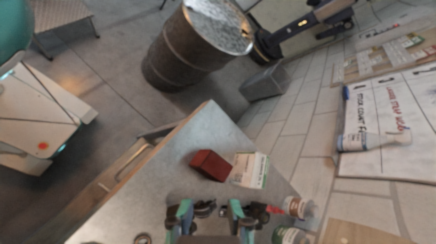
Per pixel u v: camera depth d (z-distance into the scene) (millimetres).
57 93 783
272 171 529
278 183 537
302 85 1497
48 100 708
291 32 1647
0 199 672
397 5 1573
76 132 806
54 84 779
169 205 319
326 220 493
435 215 359
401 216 382
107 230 245
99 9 1120
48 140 681
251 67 2094
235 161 433
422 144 467
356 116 767
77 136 927
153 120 1237
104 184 816
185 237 71
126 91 1159
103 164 983
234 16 905
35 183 751
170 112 1331
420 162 435
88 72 1024
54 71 901
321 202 563
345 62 1234
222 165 353
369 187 486
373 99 767
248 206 425
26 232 696
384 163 500
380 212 411
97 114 1020
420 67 716
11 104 618
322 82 1301
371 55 1087
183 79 1095
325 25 1854
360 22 1867
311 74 1561
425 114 532
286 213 513
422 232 349
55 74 902
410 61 762
